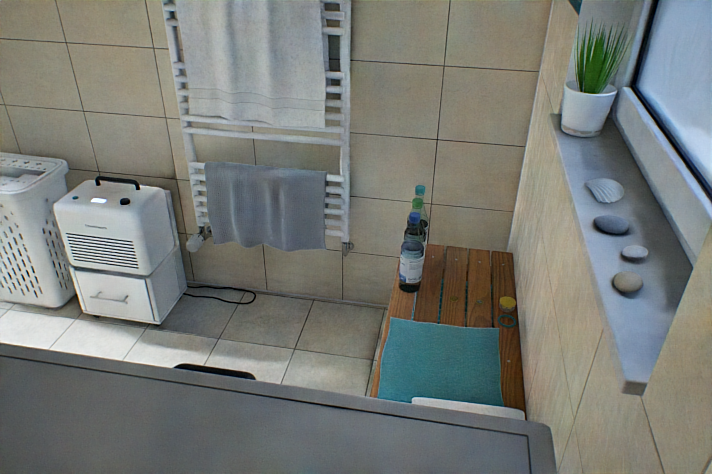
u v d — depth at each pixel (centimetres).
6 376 83.5
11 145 229.2
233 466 71.0
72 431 75.2
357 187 210.8
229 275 244.4
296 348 216.1
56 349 214.2
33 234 212.5
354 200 213.9
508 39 174.5
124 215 195.8
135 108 210.2
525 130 188.3
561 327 111.2
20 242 214.6
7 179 209.0
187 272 247.9
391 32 179.6
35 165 219.1
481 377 142.9
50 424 76.1
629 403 70.0
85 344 216.6
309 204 205.8
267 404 79.7
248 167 202.9
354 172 207.8
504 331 158.3
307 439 74.7
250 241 217.3
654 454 60.9
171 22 180.2
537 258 147.0
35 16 198.4
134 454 72.3
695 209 80.7
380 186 208.9
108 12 192.9
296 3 169.7
